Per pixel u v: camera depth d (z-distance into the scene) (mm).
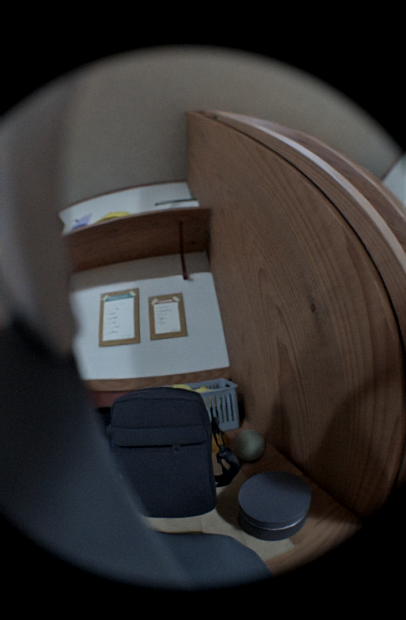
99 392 523
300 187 116
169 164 804
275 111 372
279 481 105
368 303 77
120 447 126
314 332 148
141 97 324
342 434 90
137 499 102
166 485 109
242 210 270
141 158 725
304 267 151
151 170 830
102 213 845
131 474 113
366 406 72
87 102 260
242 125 161
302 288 161
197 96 348
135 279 676
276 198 163
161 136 594
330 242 105
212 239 547
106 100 289
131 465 118
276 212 174
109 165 717
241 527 72
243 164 207
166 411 137
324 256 117
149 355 577
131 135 551
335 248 101
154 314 618
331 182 82
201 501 102
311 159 89
